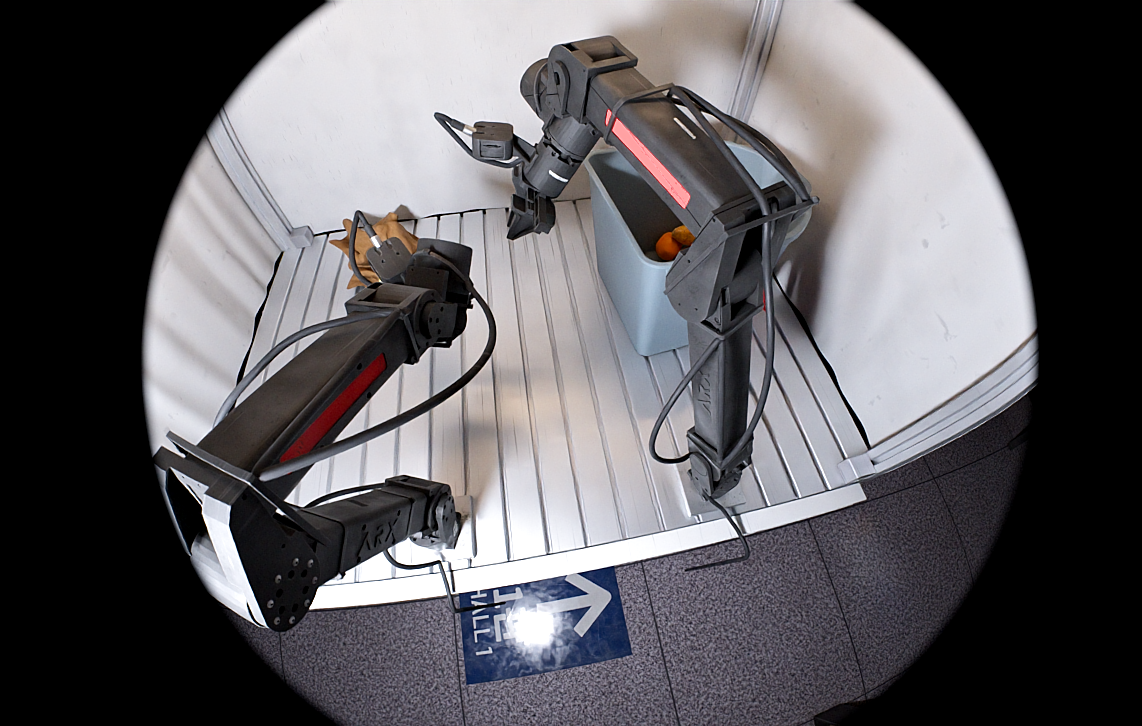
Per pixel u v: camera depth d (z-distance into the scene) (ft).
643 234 2.728
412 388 2.279
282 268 2.810
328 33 1.860
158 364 1.621
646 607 3.776
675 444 2.158
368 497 1.238
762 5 2.063
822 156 2.141
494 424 2.169
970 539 4.013
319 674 3.272
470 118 2.532
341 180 2.684
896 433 1.922
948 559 3.914
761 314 2.624
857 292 2.076
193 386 1.889
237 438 0.682
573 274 2.791
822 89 1.998
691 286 1.109
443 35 2.060
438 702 3.254
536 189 1.559
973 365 1.450
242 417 0.726
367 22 1.880
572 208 3.190
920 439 1.657
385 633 3.561
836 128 1.980
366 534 1.063
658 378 2.344
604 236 2.263
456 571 1.775
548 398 2.260
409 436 2.120
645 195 2.460
